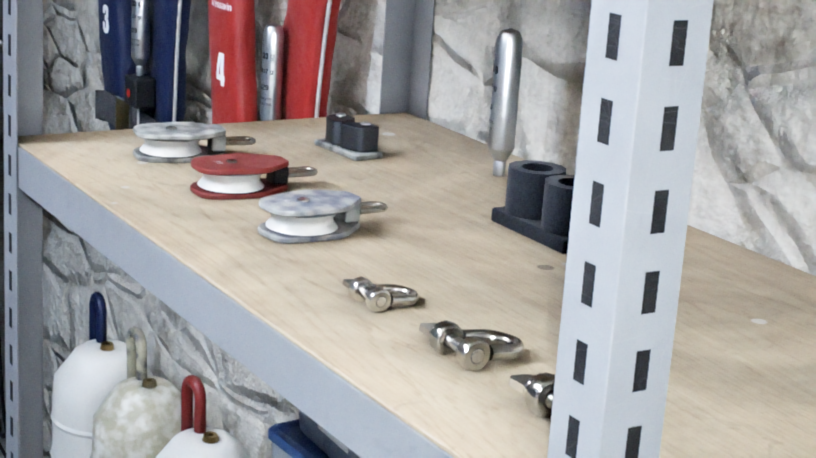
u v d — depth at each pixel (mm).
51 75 2703
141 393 2080
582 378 714
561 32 1444
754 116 1238
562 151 1460
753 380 959
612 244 687
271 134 1532
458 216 1283
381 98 1661
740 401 924
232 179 1284
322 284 1087
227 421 2183
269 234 1182
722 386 946
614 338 695
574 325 717
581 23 1418
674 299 708
